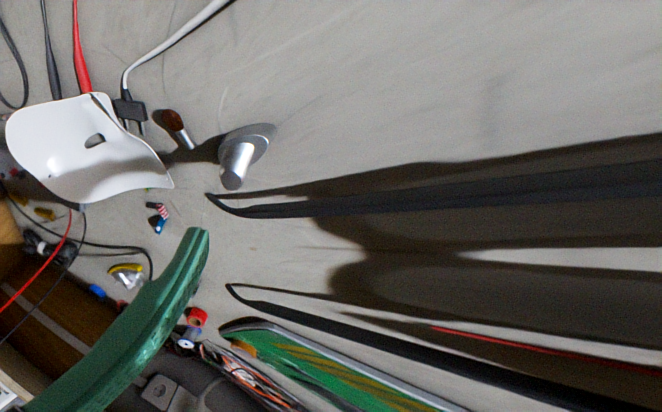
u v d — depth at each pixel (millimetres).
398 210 105
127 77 160
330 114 115
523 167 117
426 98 110
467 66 105
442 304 158
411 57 105
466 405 205
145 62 138
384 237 140
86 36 152
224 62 117
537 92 107
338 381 232
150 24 126
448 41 103
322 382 246
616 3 99
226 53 116
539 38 102
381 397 221
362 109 113
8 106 310
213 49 117
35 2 164
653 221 122
